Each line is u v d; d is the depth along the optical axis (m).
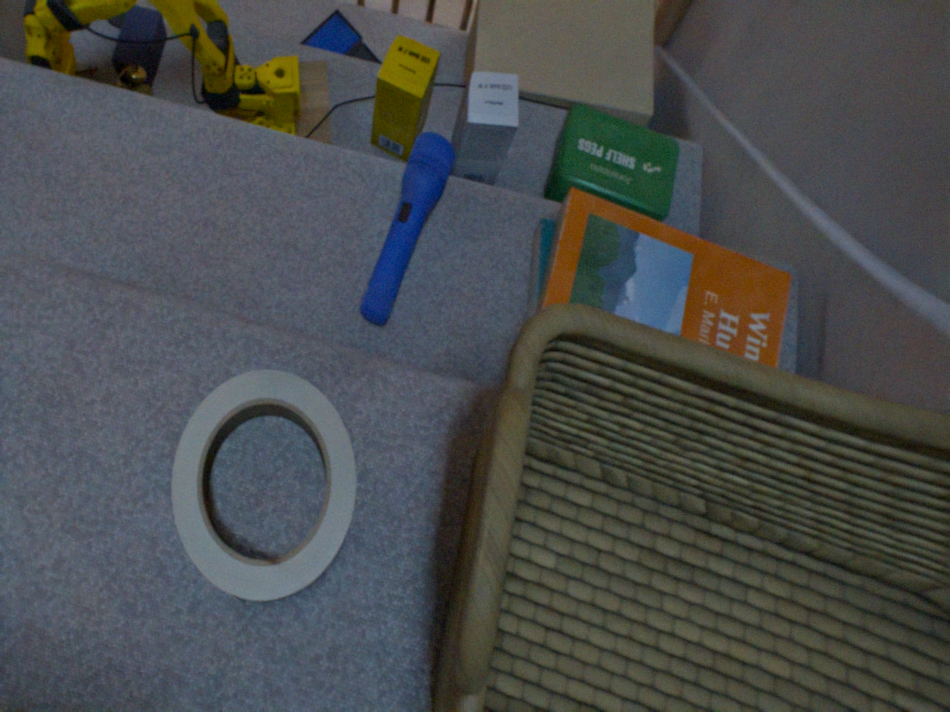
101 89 0.699
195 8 0.749
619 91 0.969
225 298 0.634
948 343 0.492
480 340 0.621
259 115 0.888
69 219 0.657
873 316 0.546
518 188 0.875
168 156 0.675
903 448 0.283
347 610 0.380
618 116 0.975
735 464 0.335
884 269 0.556
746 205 0.756
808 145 0.702
